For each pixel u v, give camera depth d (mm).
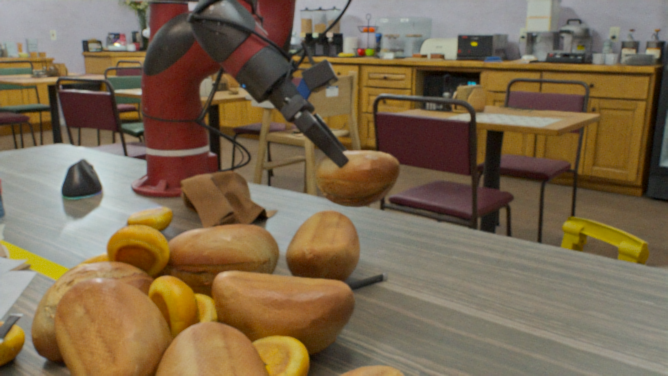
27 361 606
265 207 1166
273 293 585
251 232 725
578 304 743
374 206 3932
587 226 1487
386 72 5200
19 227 1035
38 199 1216
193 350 475
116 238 677
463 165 2132
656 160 4010
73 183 1218
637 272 848
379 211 1143
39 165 1542
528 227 3505
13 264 852
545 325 688
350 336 660
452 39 5239
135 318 511
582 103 3101
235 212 1073
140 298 540
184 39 1146
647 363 608
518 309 729
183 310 551
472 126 2057
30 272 830
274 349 550
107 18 7766
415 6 5612
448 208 2274
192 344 483
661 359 616
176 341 494
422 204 2349
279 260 887
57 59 7329
